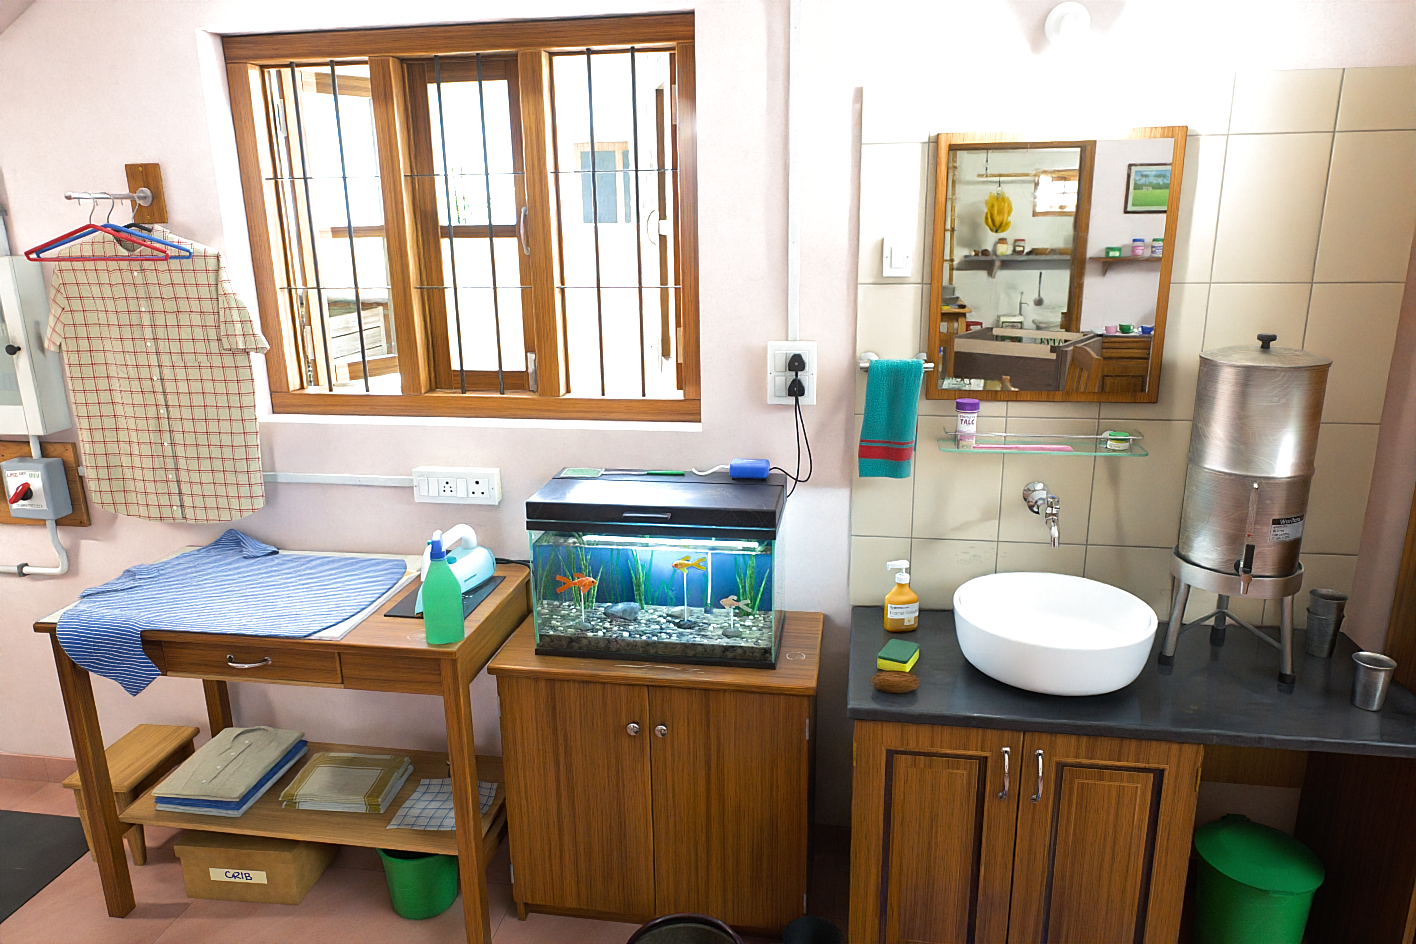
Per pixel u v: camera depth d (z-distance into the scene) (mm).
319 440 2504
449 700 2045
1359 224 1973
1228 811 2360
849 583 2368
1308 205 1980
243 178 2446
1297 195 1978
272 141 2466
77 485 2643
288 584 2319
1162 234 2022
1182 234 2033
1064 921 1951
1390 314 2007
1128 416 2148
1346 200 1966
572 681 2120
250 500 2496
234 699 2768
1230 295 2048
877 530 2312
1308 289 2021
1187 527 1980
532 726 2167
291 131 2493
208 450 2474
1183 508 2006
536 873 2272
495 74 2344
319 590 2279
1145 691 1929
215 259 2340
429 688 2057
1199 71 1956
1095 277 2066
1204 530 1933
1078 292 2080
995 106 2028
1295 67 1926
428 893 2330
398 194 2390
